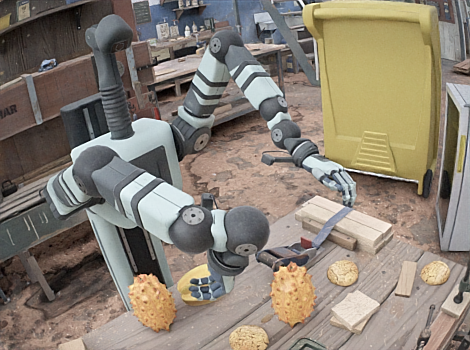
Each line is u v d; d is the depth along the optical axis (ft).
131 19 8.418
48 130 7.960
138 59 7.099
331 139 8.416
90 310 6.009
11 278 6.891
